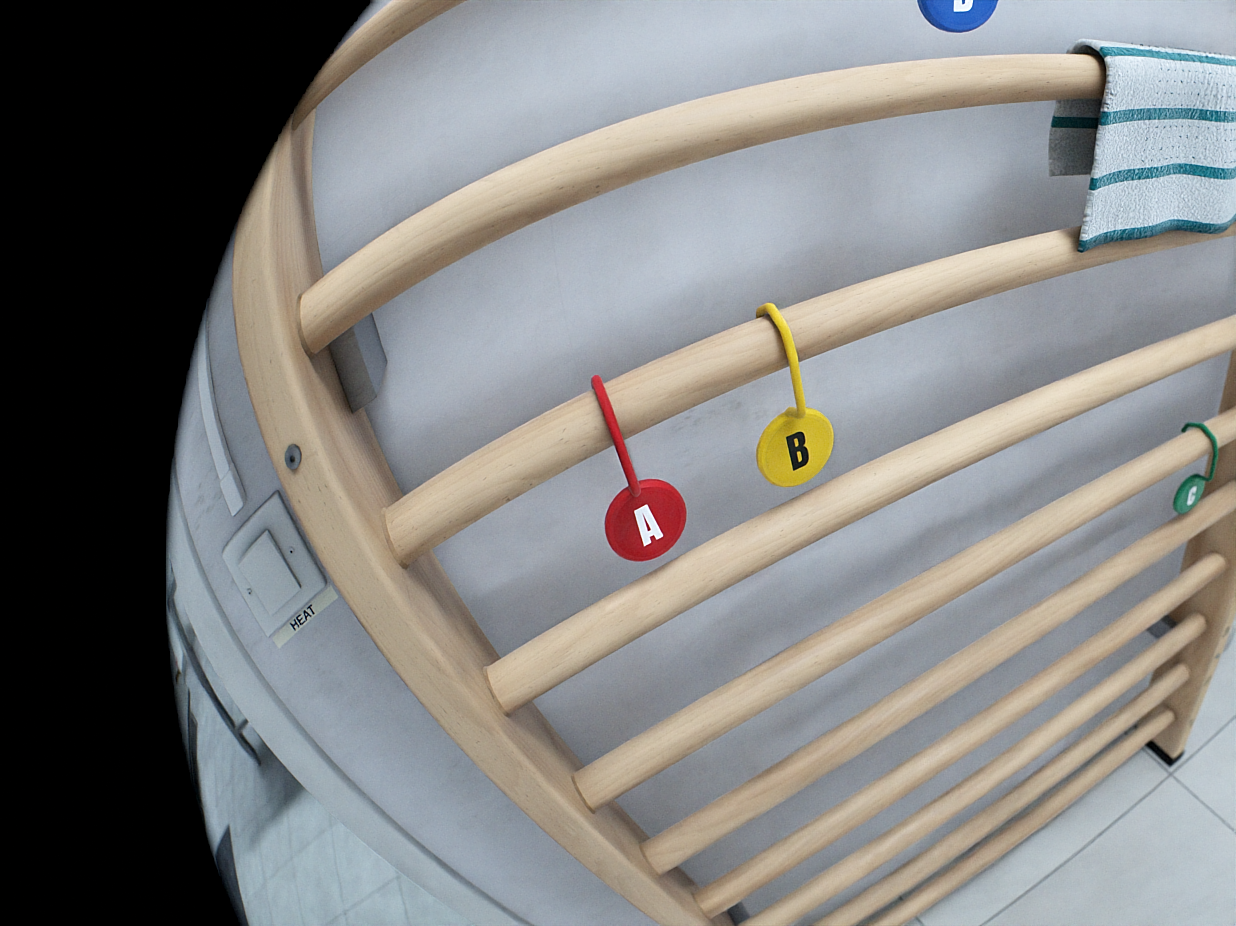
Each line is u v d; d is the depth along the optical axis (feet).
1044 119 1.655
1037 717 3.874
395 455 0.958
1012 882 4.175
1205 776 4.777
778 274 1.456
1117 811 4.568
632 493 1.123
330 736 1.011
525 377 1.136
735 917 2.654
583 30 0.765
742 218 1.303
